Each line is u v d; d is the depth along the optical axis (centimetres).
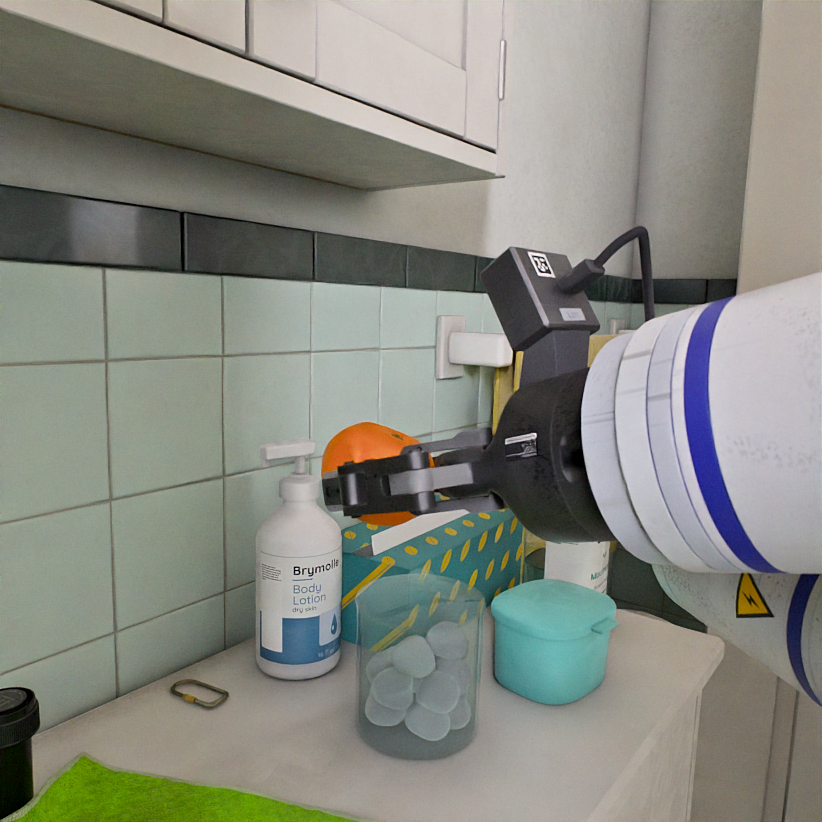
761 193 104.3
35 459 50.6
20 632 51.1
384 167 63.1
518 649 56.4
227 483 64.7
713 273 132.9
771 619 31.0
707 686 115.8
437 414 90.8
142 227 54.9
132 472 56.9
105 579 56.0
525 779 46.8
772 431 20.6
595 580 67.0
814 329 20.4
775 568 23.4
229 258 61.8
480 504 33.2
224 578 65.9
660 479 23.4
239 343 64.1
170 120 49.0
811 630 28.8
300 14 44.3
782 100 101.9
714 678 115.3
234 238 62.0
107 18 34.7
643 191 139.2
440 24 56.8
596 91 119.6
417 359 86.1
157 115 47.7
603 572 68.6
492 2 61.3
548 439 28.2
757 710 113.4
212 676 58.7
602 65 120.4
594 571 66.7
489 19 61.2
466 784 46.1
